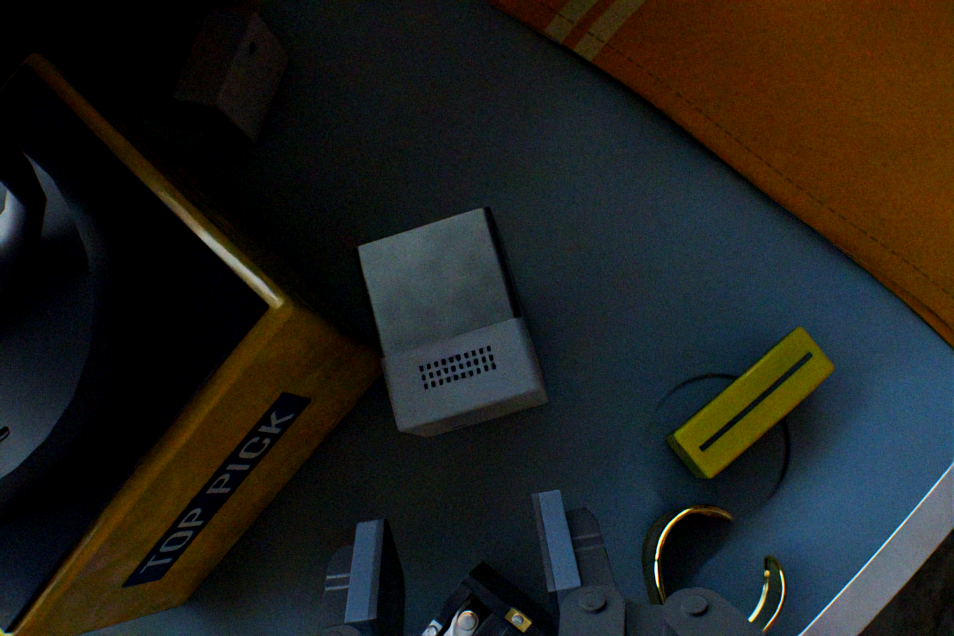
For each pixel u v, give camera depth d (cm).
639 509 36.4
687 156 38.7
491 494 37.3
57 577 25.0
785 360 32.8
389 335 28.8
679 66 38.7
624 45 39.2
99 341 23.1
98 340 23.1
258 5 42.9
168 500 27.6
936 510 34.6
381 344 28.8
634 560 36.1
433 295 28.8
